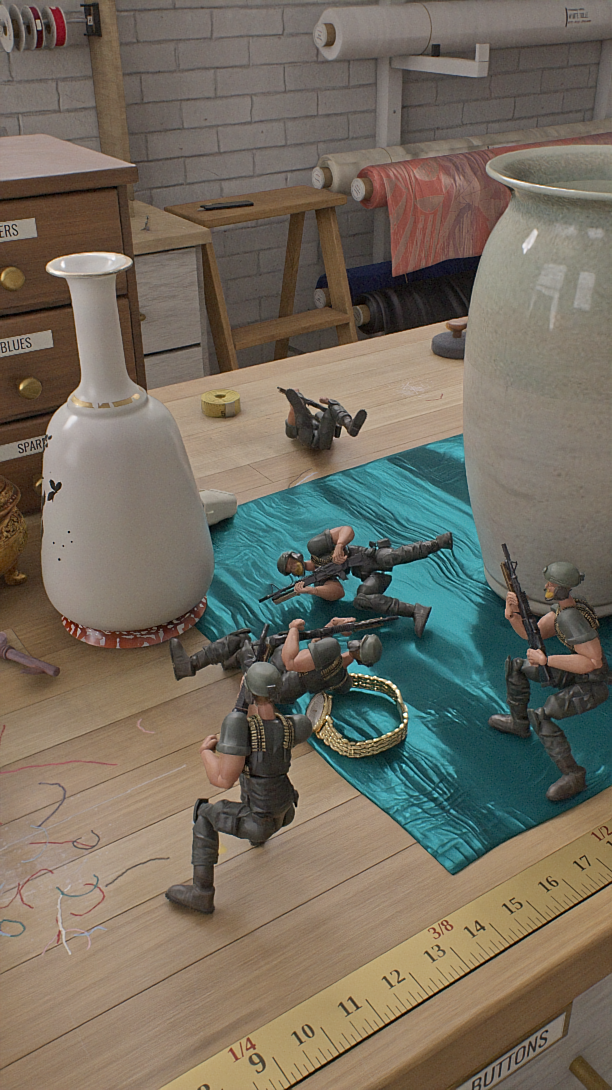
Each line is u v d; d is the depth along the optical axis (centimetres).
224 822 50.0
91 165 80.6
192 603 71.7
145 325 227.6
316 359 122.8
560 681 60.1
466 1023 46.4
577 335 59.8
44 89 243.0
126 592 68.4
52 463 66.8
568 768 58.3
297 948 49.9
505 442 65.7
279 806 49.5
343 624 65.2
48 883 53.5
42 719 65.0
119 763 61.4
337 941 50.2
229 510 86.7
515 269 61.4
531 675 60.4
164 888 53.1
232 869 54.2
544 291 60.1
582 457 63.3
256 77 271.0
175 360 235.5
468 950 49.7
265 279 298.0
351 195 282.9
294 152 286.3
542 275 60.0
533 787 59.1
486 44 256.8
